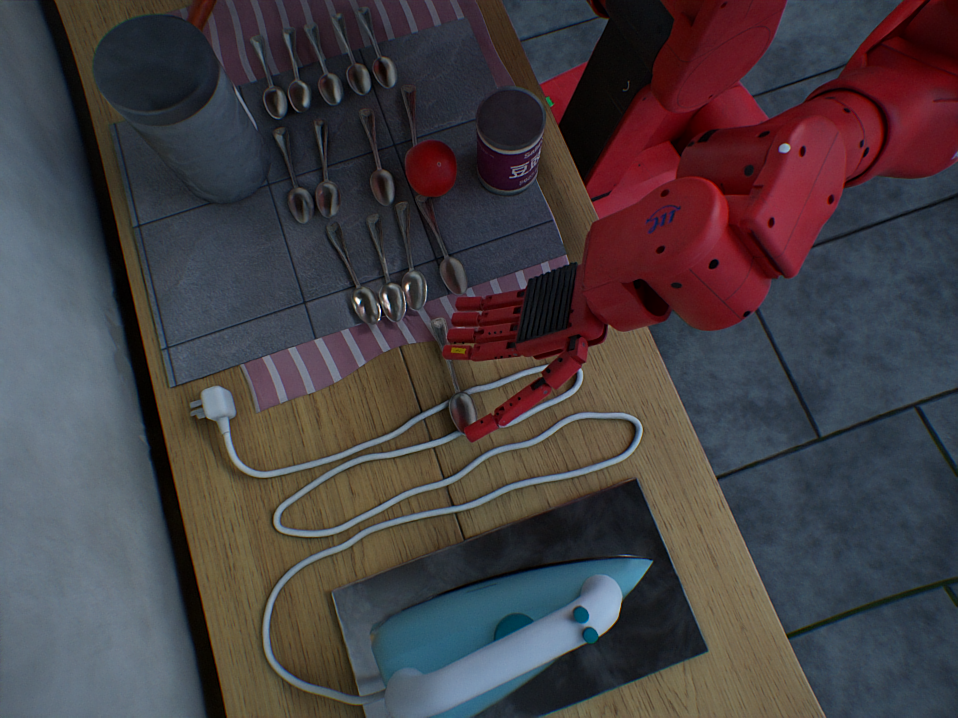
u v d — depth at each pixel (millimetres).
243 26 814
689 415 1461
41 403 545
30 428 521
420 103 779
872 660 1324
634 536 638
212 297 716
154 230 738
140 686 550
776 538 1387
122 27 594
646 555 633
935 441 1441
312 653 620
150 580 617
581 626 487
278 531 646
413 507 656
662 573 629
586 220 739
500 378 690
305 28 809
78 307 659
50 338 591
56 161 726
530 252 726
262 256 728
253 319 708
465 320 628
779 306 1527
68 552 515
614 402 682
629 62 833
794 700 605
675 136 1339
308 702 609
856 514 1398
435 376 692
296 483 663
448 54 797
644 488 658
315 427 679
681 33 693
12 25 768
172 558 673
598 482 660
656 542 636
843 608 1349
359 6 821
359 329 706
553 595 559
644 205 468
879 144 507
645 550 634
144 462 685
